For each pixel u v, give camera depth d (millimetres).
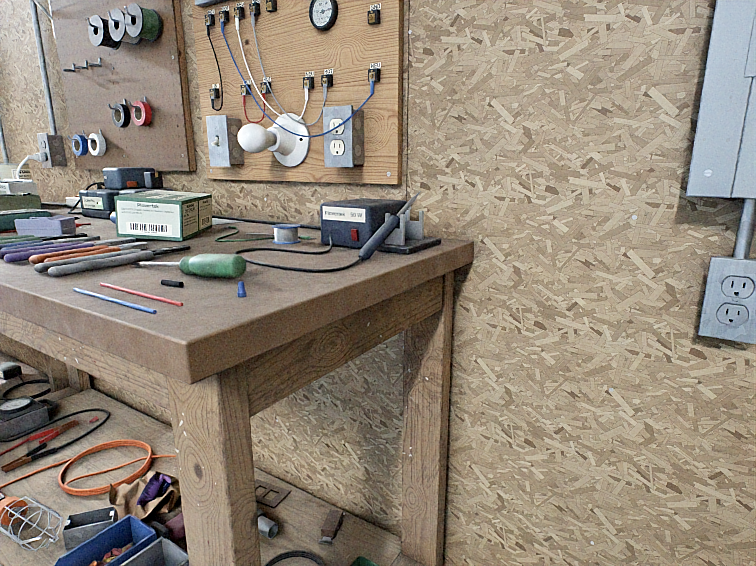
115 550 1072
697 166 611
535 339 878
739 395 722
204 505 534
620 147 739
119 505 1177
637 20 693
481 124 849
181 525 1108
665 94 693
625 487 845
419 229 832
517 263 866
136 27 1181
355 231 800
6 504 1160
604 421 840
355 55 935
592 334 820
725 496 761
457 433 1015
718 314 668
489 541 1028
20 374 2138
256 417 1384
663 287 747
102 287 571
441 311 905
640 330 778
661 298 751
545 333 865
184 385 504
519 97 804
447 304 908
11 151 1888
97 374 615
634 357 791
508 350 911
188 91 1246
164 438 1548
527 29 775
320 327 547
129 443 1505
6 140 1891
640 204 740
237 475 510
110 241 828
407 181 954
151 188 1234
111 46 1309
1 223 1016
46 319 540
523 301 875
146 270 660
